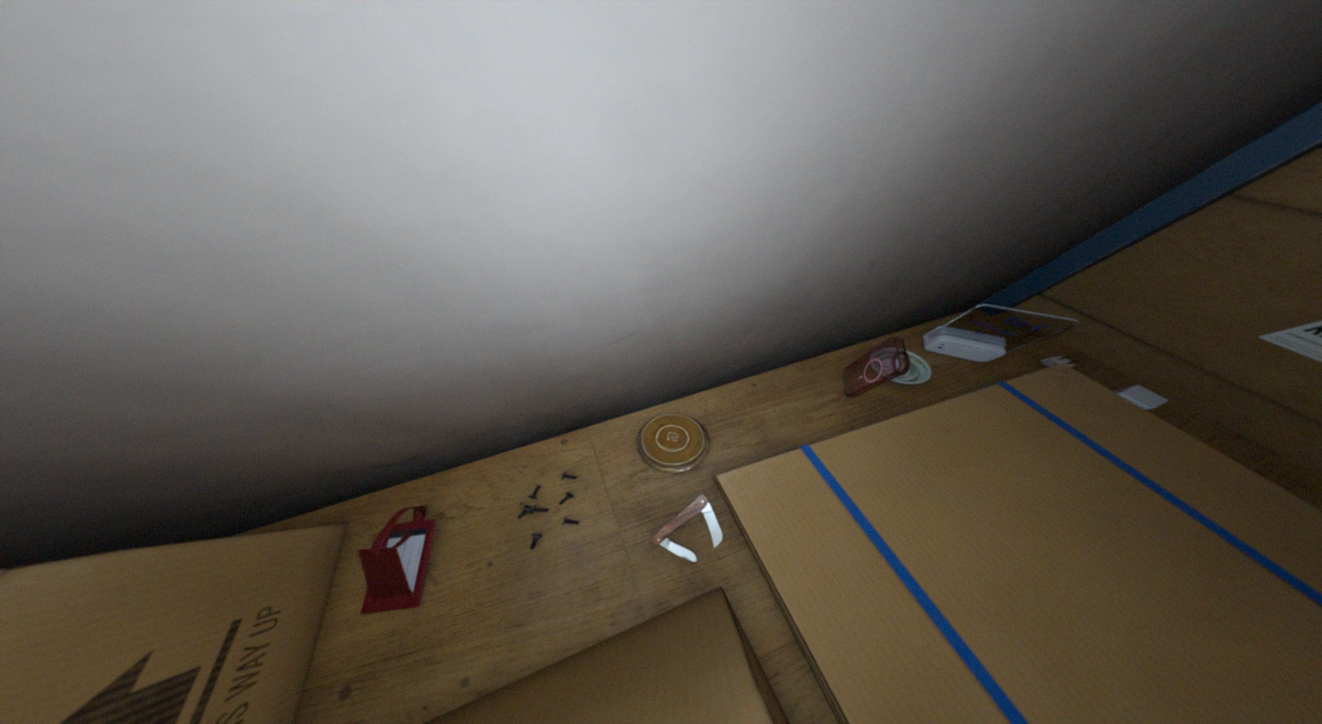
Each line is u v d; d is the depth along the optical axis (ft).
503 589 1.156
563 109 0.441
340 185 0.438
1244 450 1.339
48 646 0.666
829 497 1.116
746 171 0.637
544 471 1.451
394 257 0.561
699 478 1.389
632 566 1.181
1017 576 0.938
